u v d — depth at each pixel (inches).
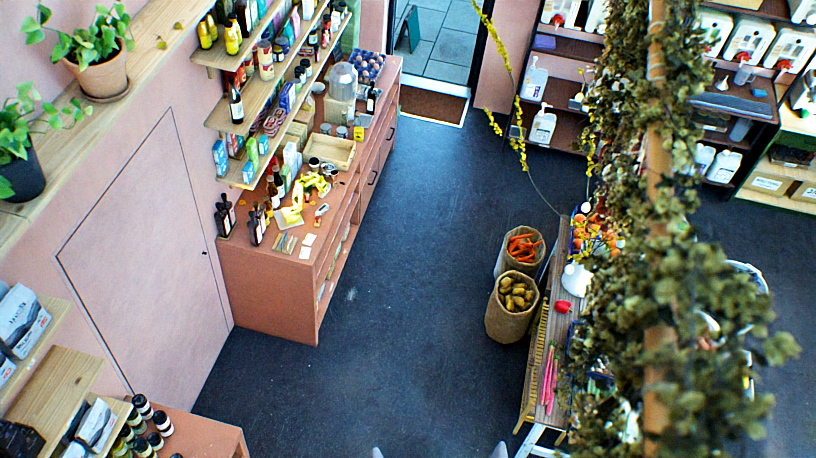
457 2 286.52
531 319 183.60
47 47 79.73
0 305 73.37
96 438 100.08
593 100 80.54
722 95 193.32
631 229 60.87
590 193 217.17
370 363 172.21
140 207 111.68
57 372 93.41
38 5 69.61
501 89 232.50
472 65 241.49
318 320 172.53
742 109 189.65
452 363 173.72
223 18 120.93
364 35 230.37
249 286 159.18
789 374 178.01
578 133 223.57
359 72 185.41
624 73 86.59
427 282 189.99
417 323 180.93
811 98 190.17
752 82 200.45
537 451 147.63
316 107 179.23
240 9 115.34
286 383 167.11
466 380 170.81
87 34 78.88
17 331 75.40
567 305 149.15
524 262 178.58
